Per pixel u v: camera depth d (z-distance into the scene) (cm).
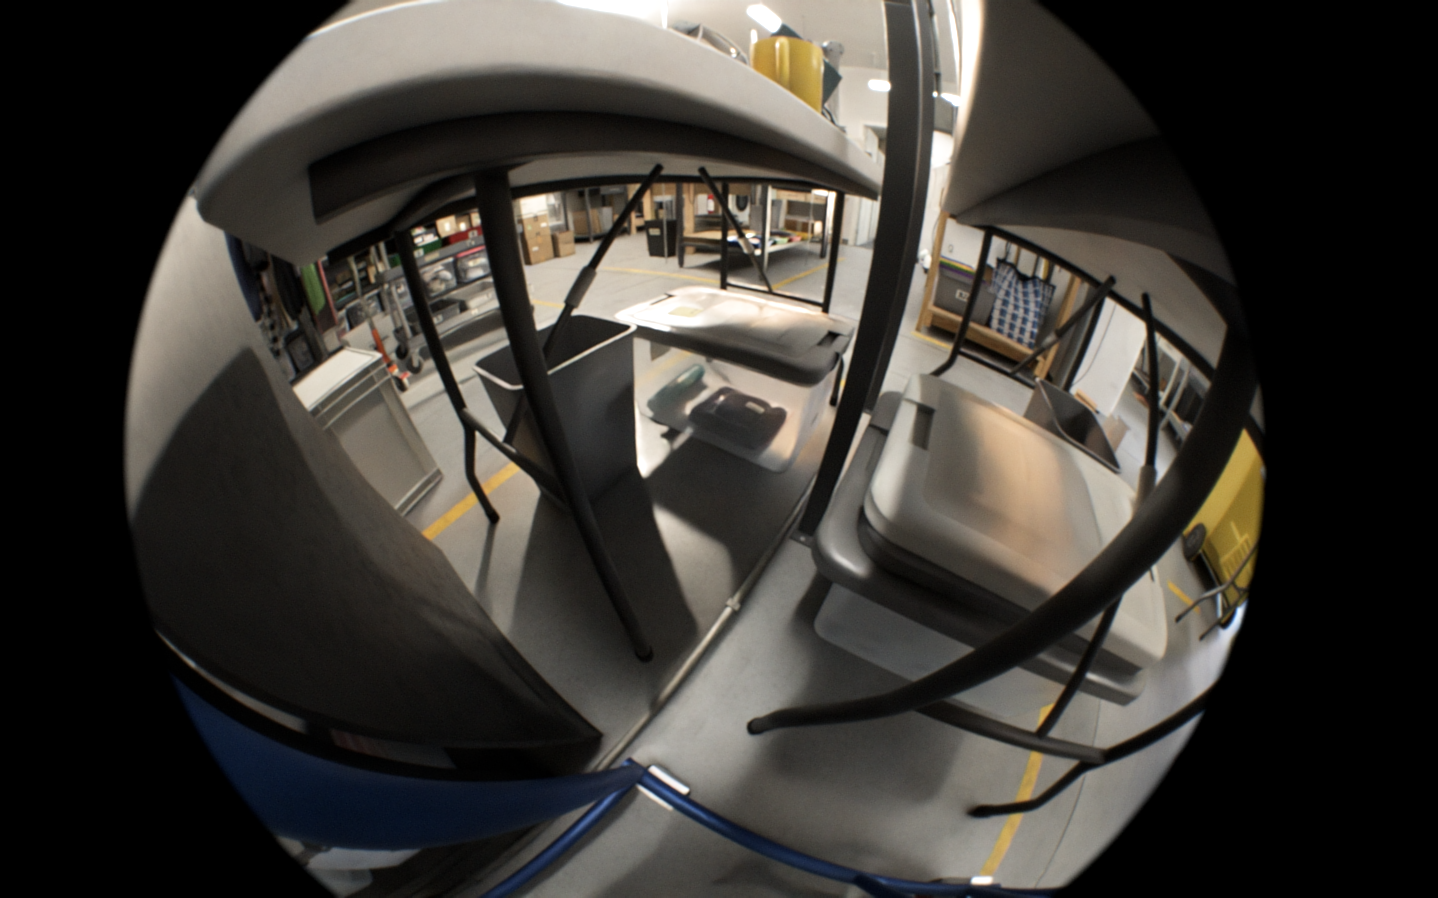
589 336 77.4
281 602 9.4
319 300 79.2
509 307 21.4
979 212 26.9
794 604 62.2
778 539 71.5
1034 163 6.7
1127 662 12.7
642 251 338.7
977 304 146.1
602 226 433.7
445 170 8.8
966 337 160.0
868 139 327.1
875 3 79.5
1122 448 94.2
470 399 119.9
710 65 10.7
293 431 24.9
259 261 43.8
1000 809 18.6
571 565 69.1
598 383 64.9
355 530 29.6
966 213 40.3
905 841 24.2
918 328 170.5
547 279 264.6
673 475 88.7
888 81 19.3
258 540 9.9
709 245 237.4
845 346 73.4
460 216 278.6
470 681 27.4
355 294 198.4
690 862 27.2
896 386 122.8
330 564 18.9
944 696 16.4
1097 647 12.8
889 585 31.0
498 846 24.6
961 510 30.0
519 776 29.1
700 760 41.3
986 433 39.4
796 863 20.3
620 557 70.9
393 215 26.6
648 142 16.1
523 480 87.5
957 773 31.4
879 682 48.7
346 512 30.1
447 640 31.6
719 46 53.6
